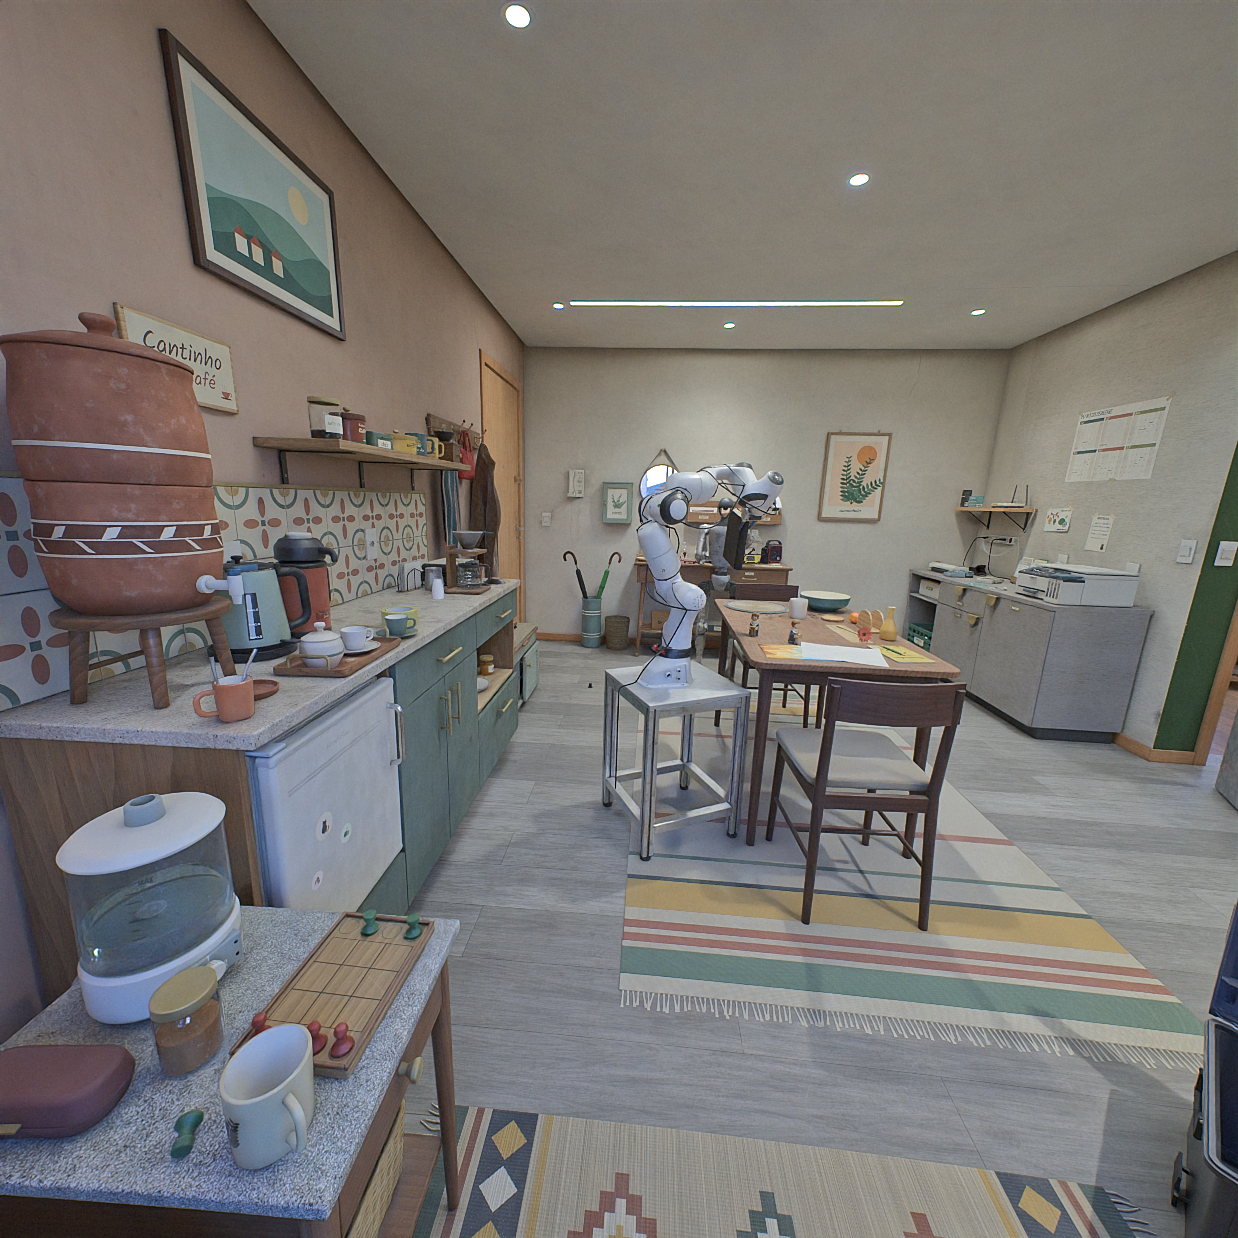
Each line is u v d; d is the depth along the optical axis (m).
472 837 2.012
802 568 4.526
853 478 4.331
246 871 0.938
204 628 1.336
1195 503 2.663
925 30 1.396
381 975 0.765
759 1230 0.964
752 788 1.961
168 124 1.213
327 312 1.765
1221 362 2.585
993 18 1.363
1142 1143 1.128
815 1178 1.038
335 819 1.133
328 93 1.669
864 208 2.196
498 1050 1.251
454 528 2.764
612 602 4.713
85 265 1.050
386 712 1.330
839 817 2.209
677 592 1.877
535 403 4.408
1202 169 1.943
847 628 2.340
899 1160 1.071
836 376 4.195
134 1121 0.604
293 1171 0.560
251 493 1.469
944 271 2.757
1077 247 2.498
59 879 0.970
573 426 4.424
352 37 1.466
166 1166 0.565
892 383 4.177
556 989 1.406
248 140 1.420
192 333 1.268
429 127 1.796
